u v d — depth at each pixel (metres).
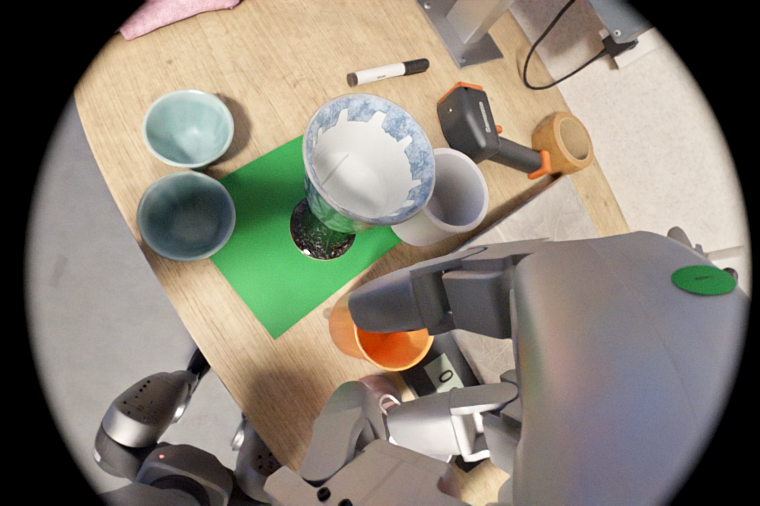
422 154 0.226
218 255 0.322
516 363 0.054
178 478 0.381
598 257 0.053
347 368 0.361
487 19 0.444
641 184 0.556
